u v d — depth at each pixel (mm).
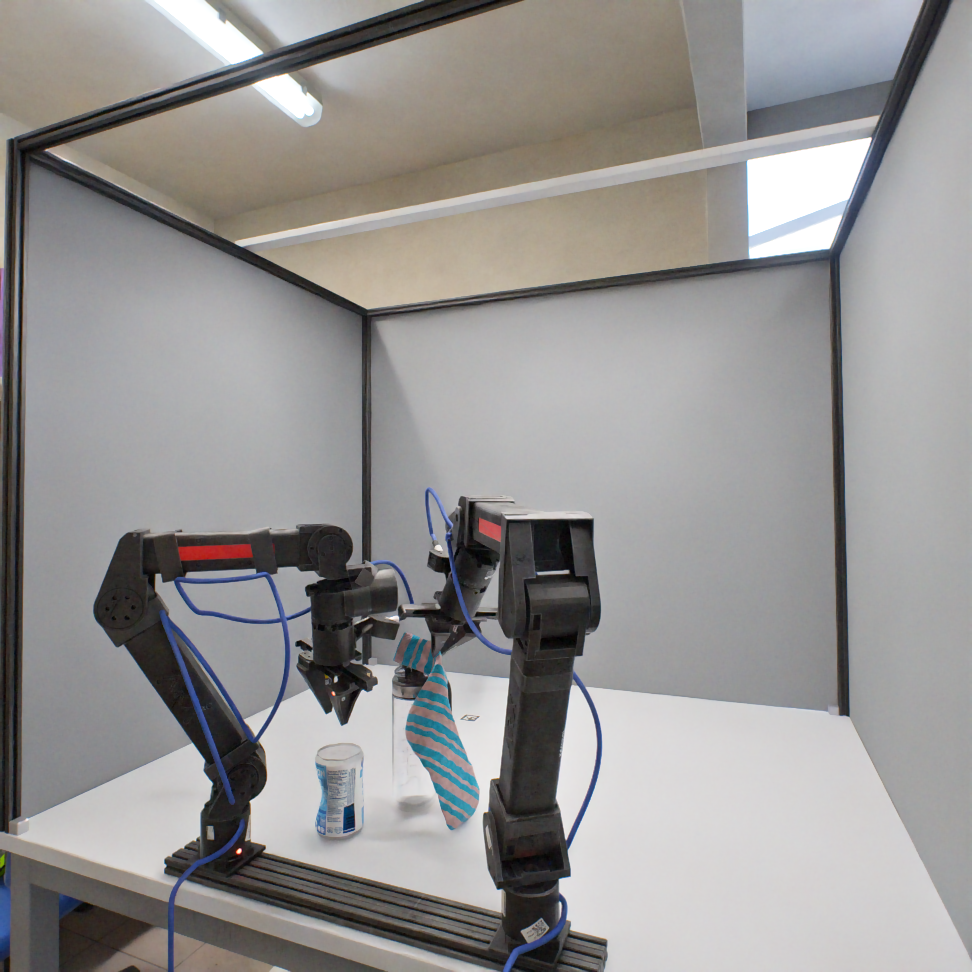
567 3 1653
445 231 2457
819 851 851
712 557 1488
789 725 1314
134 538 748
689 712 1397
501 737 1262
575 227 2252
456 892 771
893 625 963
